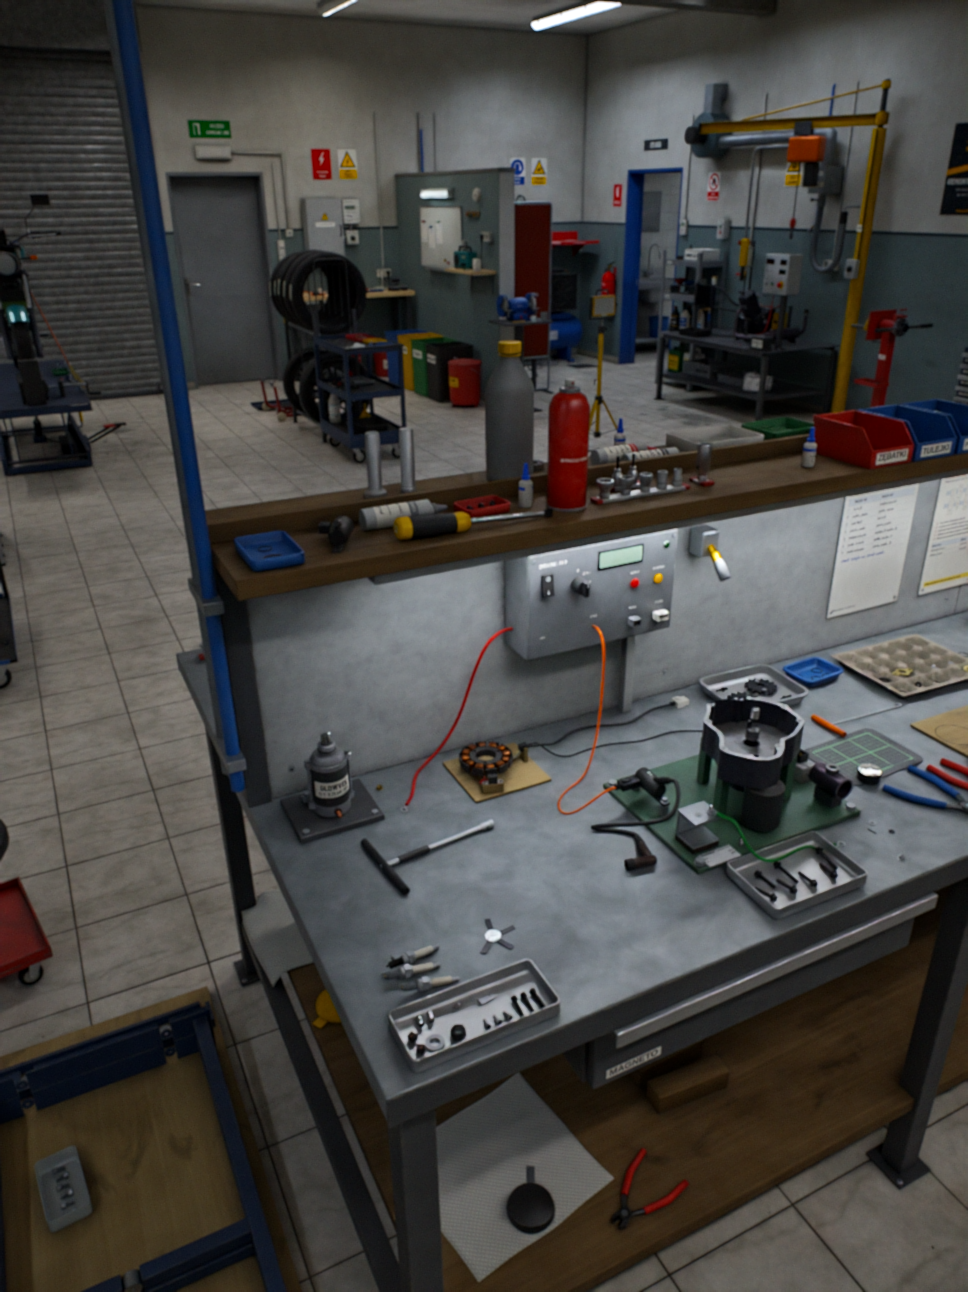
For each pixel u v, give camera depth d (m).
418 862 1.442
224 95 9.060
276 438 7.891
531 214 8.842
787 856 1.421
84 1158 1.958
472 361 8.794
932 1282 1.741
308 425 8.327
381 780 1.645
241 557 1.336
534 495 1.596
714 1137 1.770
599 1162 1.726
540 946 1.278
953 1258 1.780
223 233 9.661
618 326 10.974
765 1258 1.783
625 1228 1.616
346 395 6.827
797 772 1.605
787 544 1.916
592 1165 1.720
